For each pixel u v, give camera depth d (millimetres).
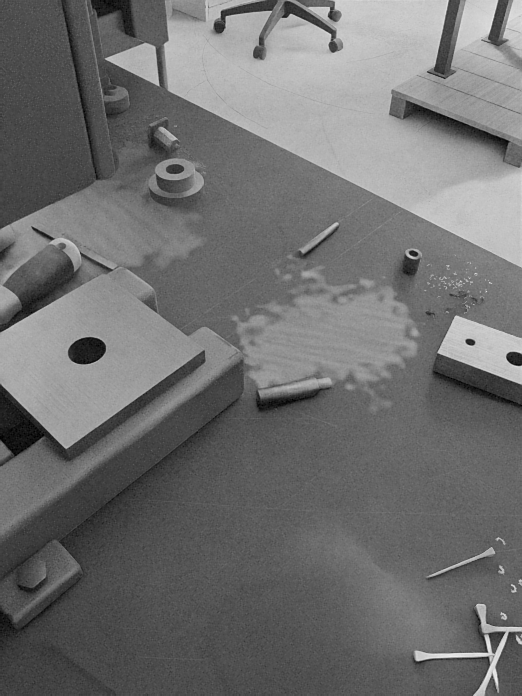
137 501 459
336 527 447
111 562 428
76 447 419
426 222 685
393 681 381
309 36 3214
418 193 2301
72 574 409
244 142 791
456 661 389
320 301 599
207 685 378
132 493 463
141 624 401
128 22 841
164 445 470
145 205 700
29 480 412
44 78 292
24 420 505
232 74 2919
